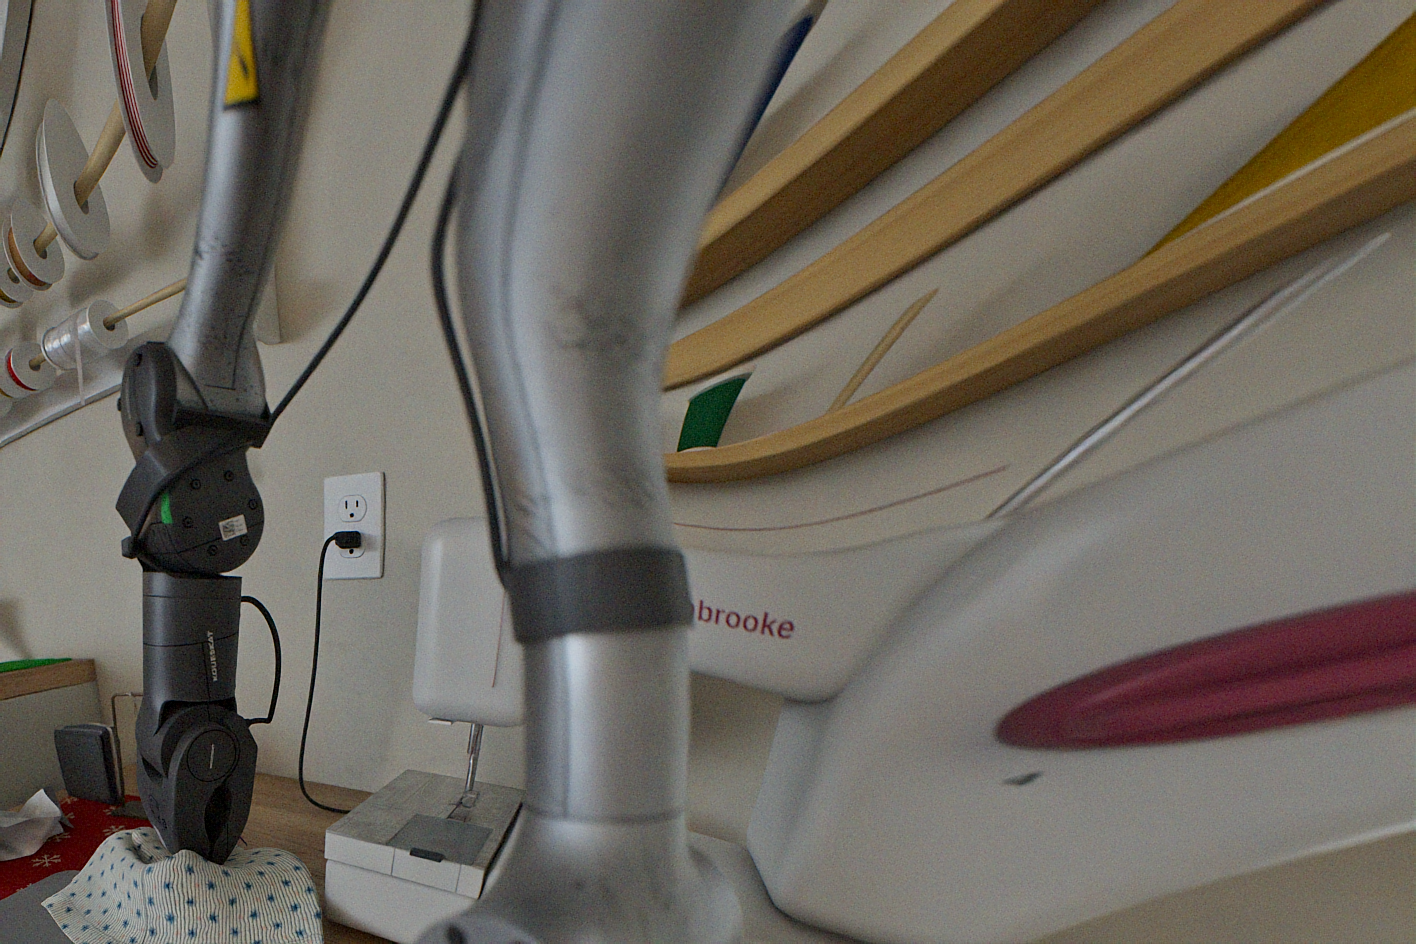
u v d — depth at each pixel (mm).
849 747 162
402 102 294
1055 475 154
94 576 755
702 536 306
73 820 603
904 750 150
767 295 240
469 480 412
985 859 150
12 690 735
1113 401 221
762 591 167
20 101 446
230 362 212
